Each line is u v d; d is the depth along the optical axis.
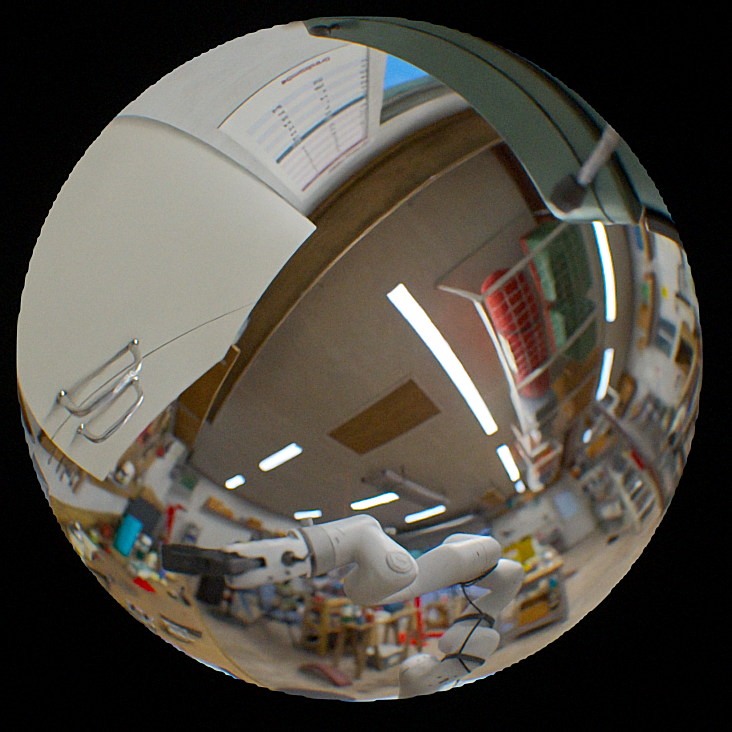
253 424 2.188
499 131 0.065
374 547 0.175
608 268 0.846
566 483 2.879
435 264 1.245
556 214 0.099
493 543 0.200
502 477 3.109
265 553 0.114
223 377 0.788
